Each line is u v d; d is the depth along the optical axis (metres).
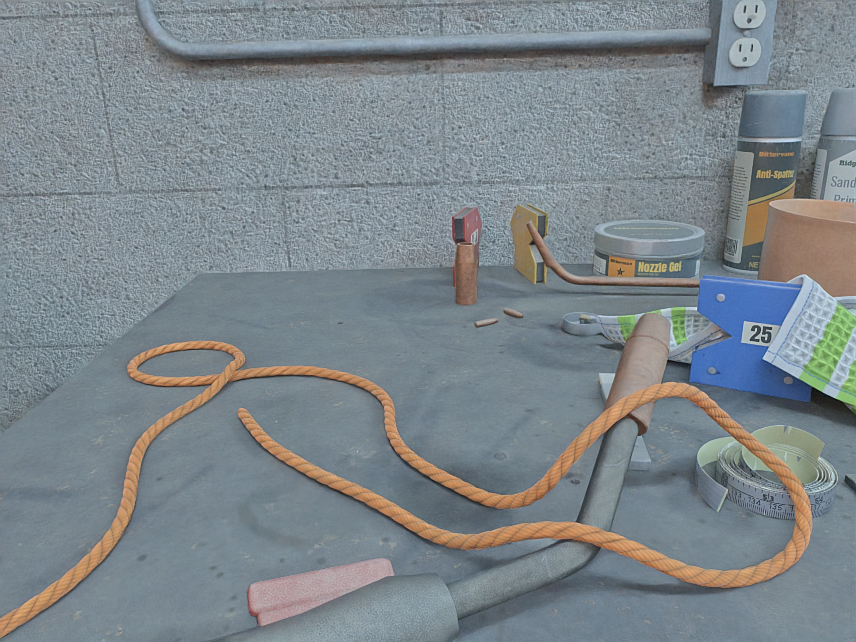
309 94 0.821
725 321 0.490
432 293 0.755
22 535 0.358
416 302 0.725
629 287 0.756
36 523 0.367
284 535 0.352
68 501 0.387
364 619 0.249
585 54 0.805
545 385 0.517
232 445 0.443
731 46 0.754
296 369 0.542
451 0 0.787
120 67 0.811
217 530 0.357
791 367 0.450
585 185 0.856
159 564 0.333
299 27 0.797
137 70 0.812
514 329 0.637
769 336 0.478
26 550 0.346
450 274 0.829
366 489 0.375
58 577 0.326
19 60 0.810
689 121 0.830
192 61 0.809
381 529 0.354
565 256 0.885
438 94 0.822
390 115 0.828
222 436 0.455
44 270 0.894
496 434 0.447
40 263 0.891
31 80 0.817
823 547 0.331
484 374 0.540
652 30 0.782
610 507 0.308
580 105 0.824
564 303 0.708
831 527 0.346
